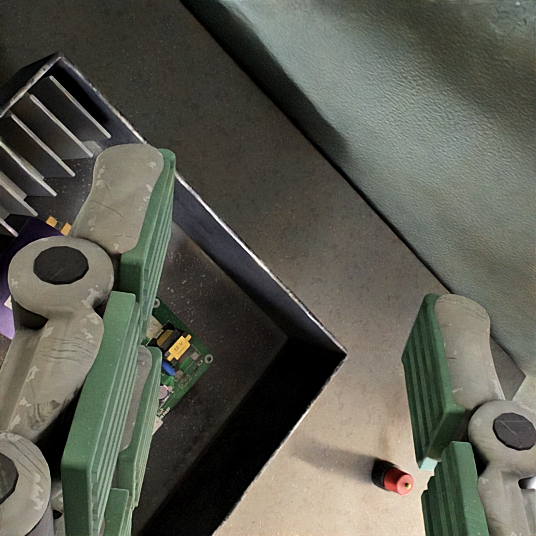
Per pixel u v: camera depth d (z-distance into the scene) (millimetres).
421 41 412
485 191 499
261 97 551
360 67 466
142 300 131
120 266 125
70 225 489
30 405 105
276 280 488
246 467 504
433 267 643
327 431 604
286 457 587
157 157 142
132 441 165
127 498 156
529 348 666
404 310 631
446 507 140
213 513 493
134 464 163
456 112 446
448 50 406
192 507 511
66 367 108
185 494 525
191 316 535
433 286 644
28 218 476
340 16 436
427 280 640
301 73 511
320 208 583
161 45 511
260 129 553
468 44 393
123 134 447
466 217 541
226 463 520
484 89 415
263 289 519
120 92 501
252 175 553
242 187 549
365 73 468
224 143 540
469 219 541
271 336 568
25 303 117
